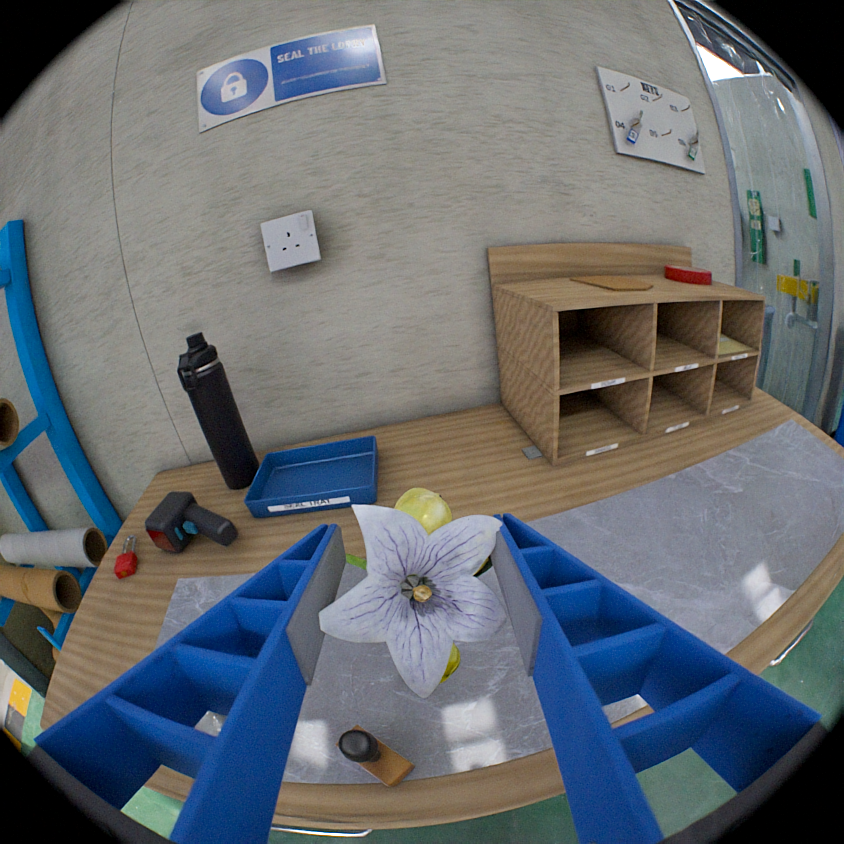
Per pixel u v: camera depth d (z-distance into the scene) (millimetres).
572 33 378
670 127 479
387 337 656
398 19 361
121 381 600
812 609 178
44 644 765
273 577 69
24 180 302
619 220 597
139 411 636
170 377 619
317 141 477
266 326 612
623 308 505
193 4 224
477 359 698
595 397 662
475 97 466
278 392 671
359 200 539
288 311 607
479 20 370
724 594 260
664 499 408
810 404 1037
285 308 604
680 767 439
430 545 80
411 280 615
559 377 503
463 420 690
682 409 571
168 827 330
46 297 470
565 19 357
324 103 443
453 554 81
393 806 166
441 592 83
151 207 465
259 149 465
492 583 362
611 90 444
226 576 411
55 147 304
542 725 214
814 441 390
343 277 596
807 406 1061
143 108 352
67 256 449
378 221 560
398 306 633
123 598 370
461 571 82
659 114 465
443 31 384
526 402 585
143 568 428
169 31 255
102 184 407
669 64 390
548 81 449
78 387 580
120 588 387
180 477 658
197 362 490
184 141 421
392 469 585
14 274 371
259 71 381
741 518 334
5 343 469
